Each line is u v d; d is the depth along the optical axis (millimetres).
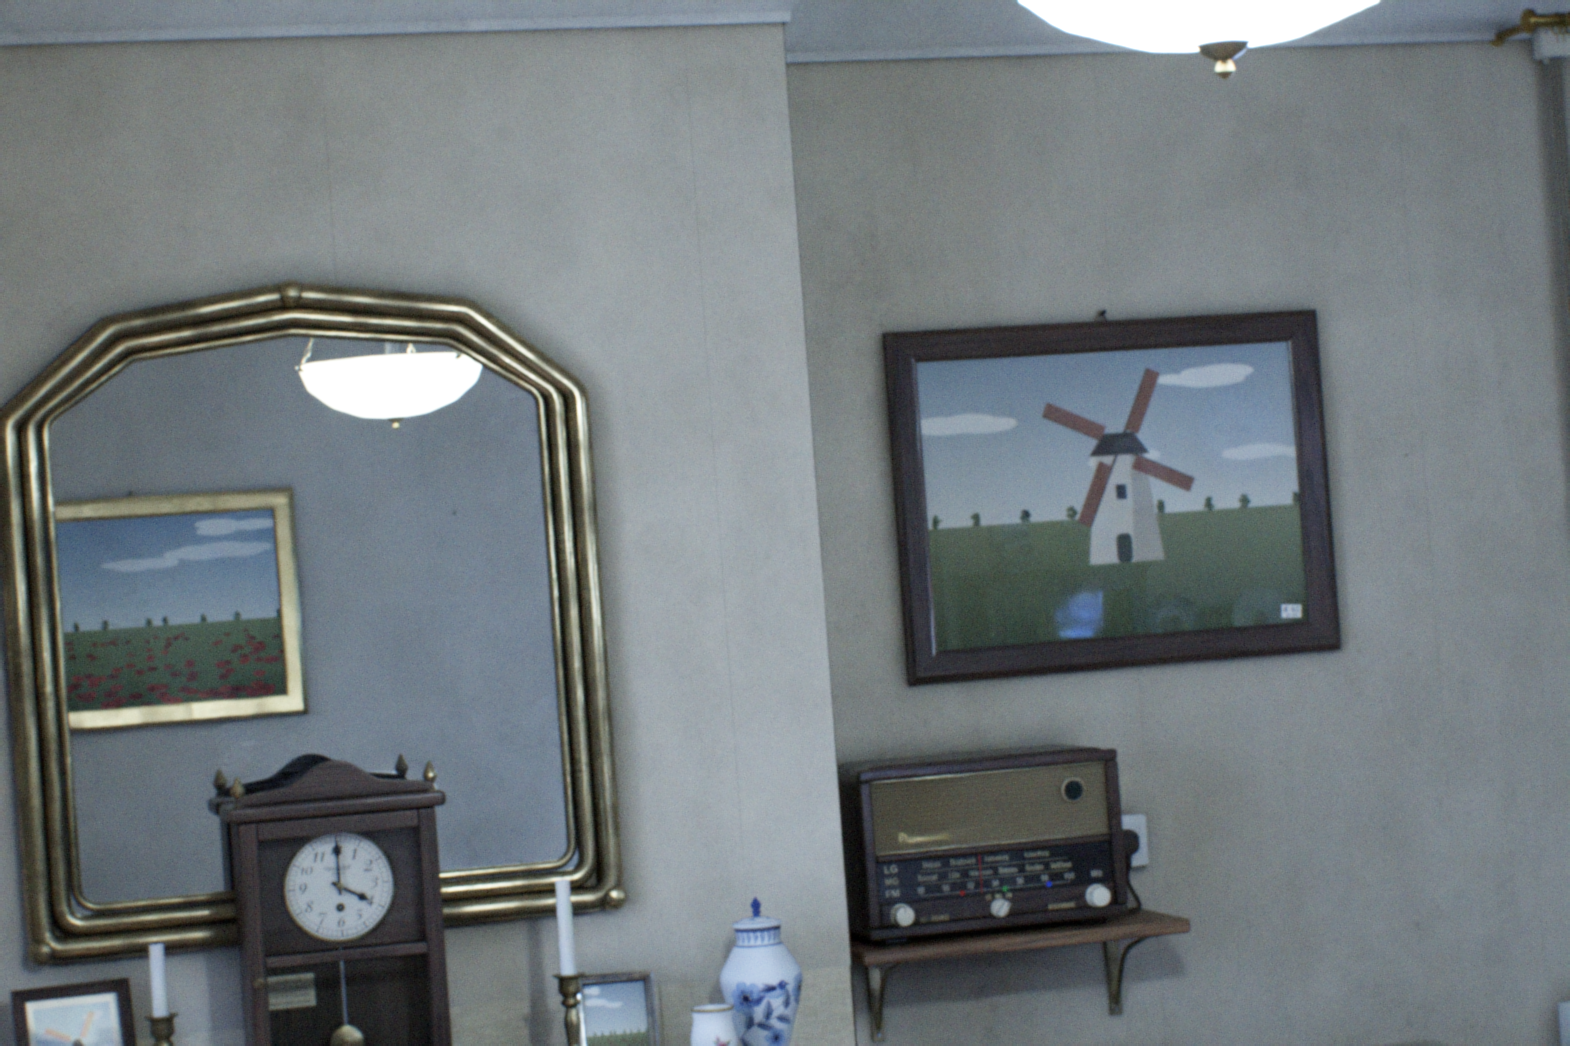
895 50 5353
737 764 4870
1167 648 5427
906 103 5365
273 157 4728
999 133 5403
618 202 4852
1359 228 5556
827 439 5314
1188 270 5477
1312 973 5493
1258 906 5473
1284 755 5493
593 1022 4749
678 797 4846
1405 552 5558
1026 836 5172
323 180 4745
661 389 4859
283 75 4736
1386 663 5543
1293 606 5493
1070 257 5426
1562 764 5618
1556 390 5637
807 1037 4885
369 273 4757
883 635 5327
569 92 4839
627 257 4853
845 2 5268
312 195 4741
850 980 4905
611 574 4832
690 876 4847
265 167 4725
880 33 5323
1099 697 5415
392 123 4773
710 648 4865
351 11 4737
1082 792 5192
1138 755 5429
